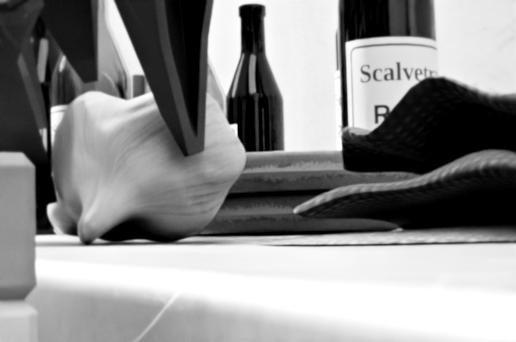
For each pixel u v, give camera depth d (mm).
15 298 109
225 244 284
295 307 99
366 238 224
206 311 116
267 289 106
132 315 135
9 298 109
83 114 342
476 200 286
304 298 99
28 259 109
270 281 108
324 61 1206
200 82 332
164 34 312
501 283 81
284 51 1288
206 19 333
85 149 336
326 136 1201
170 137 337
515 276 90
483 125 260
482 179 219
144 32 310
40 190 364
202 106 334
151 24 308
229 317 111
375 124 719
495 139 272
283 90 1290
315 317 96
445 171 226
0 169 108
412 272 103
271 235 488
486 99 228
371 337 87
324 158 471
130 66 1746
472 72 973
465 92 232
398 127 247
